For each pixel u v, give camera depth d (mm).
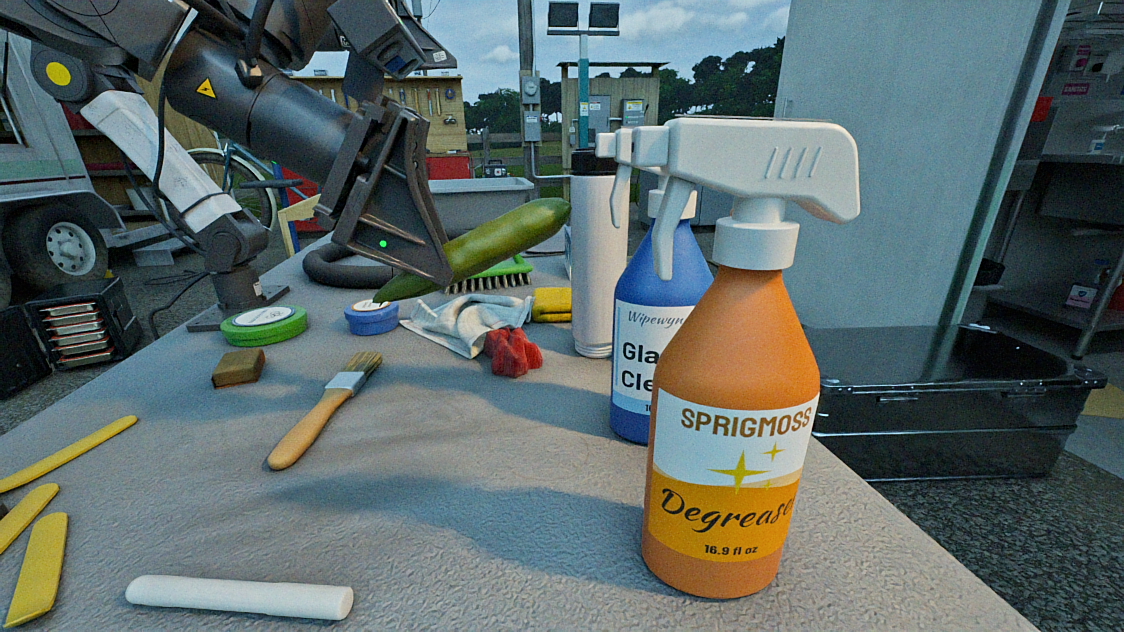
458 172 5228
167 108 4630
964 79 1607
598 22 4318
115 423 431
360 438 410
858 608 252
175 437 418
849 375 1283
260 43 264
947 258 1739
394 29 248
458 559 288
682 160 184
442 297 786
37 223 3088
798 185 187
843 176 186
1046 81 2089
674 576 259
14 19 217
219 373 498
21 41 3316
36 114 3385
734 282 207
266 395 486
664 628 244
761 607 254
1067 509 1255
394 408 456
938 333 1539
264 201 3146
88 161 4759
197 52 269
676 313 340
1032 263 2475
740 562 245
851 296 2134
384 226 312
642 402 374
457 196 1350
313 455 389
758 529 236
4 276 2844
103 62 273
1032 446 1331
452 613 255
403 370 533
